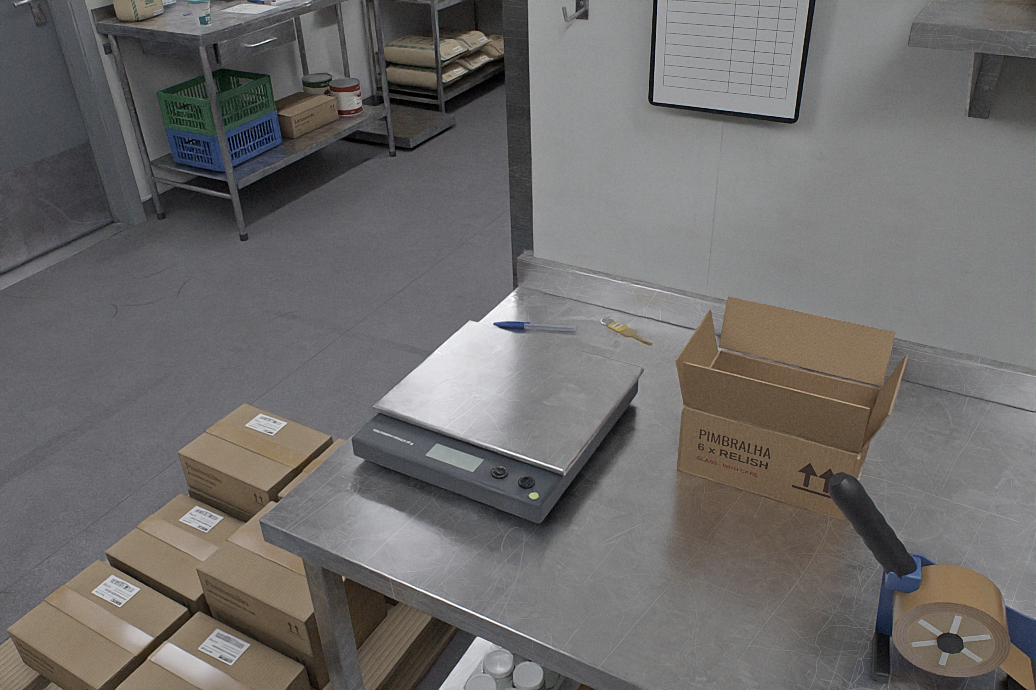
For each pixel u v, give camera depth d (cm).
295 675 172.0
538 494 111.4
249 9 379.8
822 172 129.6
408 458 118.7
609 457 124.1
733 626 99.0
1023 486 116.3
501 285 352.9
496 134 501.5
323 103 436.7
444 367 134.1
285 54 471.3
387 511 116.5
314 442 215.0
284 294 352.9
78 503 253.4
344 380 300.8
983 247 123.6
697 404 113.9
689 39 126.1
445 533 112.7
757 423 111.0
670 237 147.5
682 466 120.5
